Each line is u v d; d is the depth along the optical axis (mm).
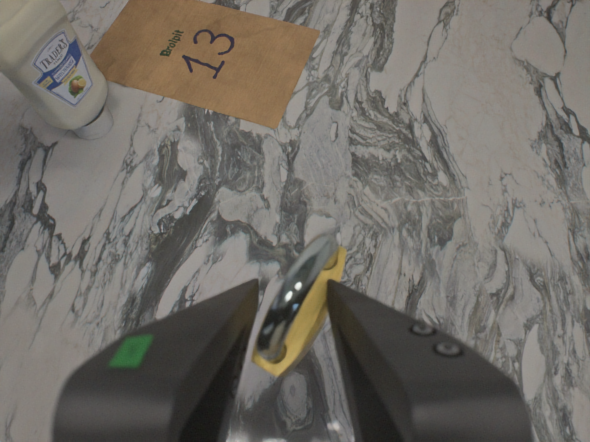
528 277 360
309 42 472
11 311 359
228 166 412
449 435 66
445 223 382
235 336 111
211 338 88
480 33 474
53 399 330
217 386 110
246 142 423
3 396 332
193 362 77
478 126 424
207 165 413
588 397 322
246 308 124
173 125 433
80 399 67
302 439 315
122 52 473
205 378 85
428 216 385
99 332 350
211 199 398
